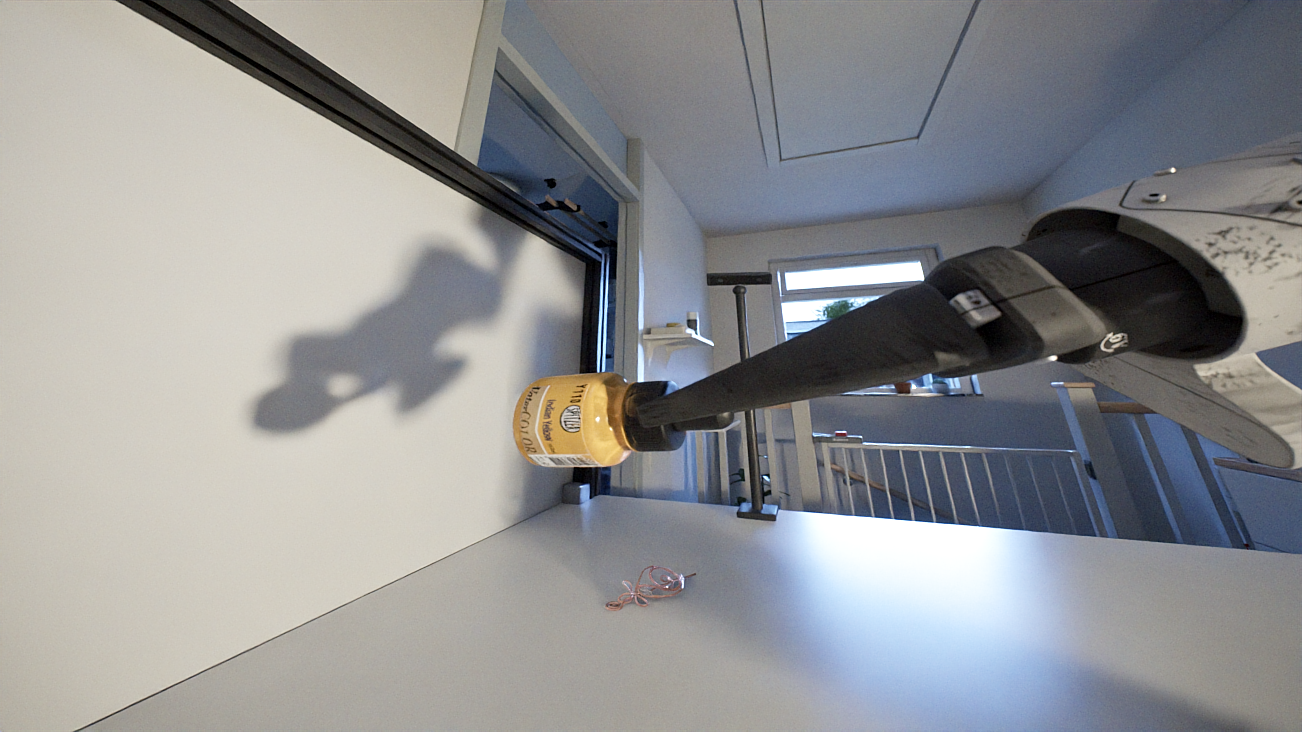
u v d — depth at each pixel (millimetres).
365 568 426
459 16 839
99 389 280
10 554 242
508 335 679
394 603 406
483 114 852
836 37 1302
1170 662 316
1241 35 1214
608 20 1241
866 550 535
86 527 268
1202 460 1277
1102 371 174
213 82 358
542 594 423
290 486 374
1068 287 123
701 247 2830
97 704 263
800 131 1779
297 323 395
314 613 379
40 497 253
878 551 531
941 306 113
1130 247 123
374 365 461
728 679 299
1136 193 126
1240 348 113
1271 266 104
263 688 291
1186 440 1304
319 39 568
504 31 1066
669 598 414
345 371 431
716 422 162
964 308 107
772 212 2606
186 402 318
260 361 365
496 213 686
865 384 123
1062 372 2138
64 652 255
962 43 1316
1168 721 261
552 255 836
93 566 269
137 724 260
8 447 245
